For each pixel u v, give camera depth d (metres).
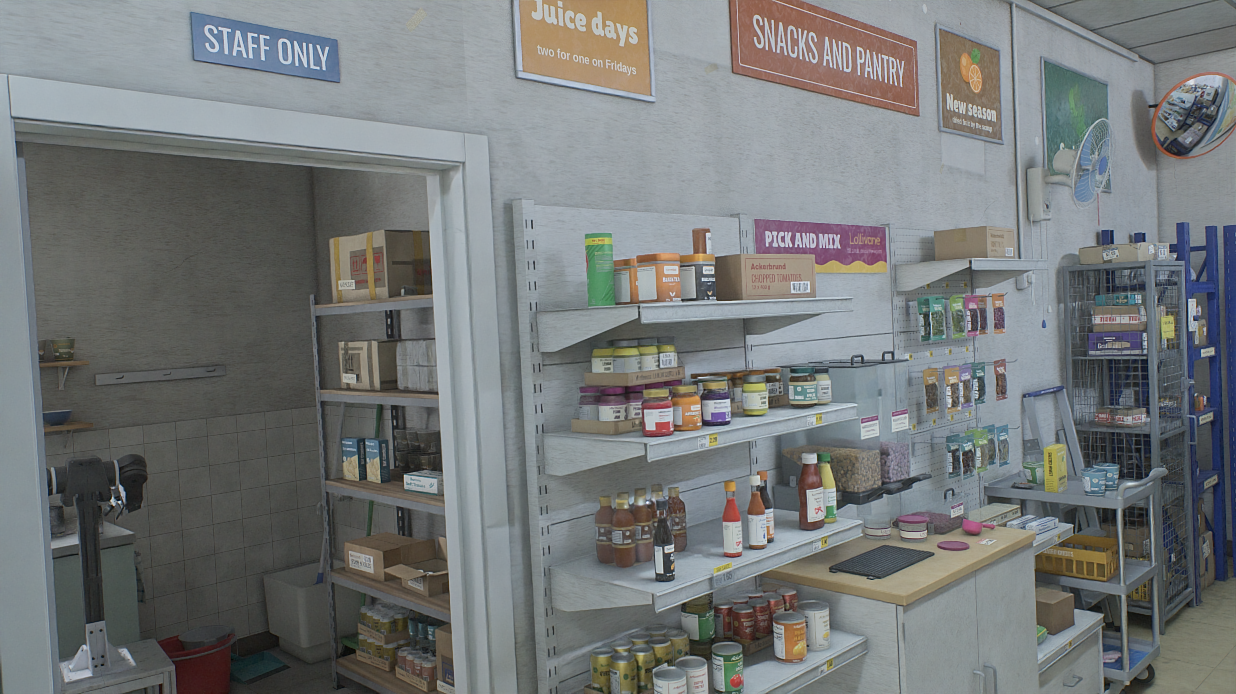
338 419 5.052
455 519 2.270
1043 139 4.635
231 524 4.789
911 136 3.709
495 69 2.267
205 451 4.703
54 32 1.608
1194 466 4.895
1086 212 5.047
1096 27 5.007
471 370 2.208
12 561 1.543
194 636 4.382
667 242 2.611
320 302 5.138
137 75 1.699
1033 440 4.392
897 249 3.510
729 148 2.900
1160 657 4.221
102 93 1.645
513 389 2.294
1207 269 5.244
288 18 1.901
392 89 2.067
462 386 2.238
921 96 3.771
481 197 2.216
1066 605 3.508
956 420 3.830
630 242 2.508
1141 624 4.649
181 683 4.166
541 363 2.279
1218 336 5.259
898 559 2.852
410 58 2.100
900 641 2.557
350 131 1.979
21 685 1.550
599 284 2.203
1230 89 5.383
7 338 1.541
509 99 2.296
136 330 4.491
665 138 2.694
